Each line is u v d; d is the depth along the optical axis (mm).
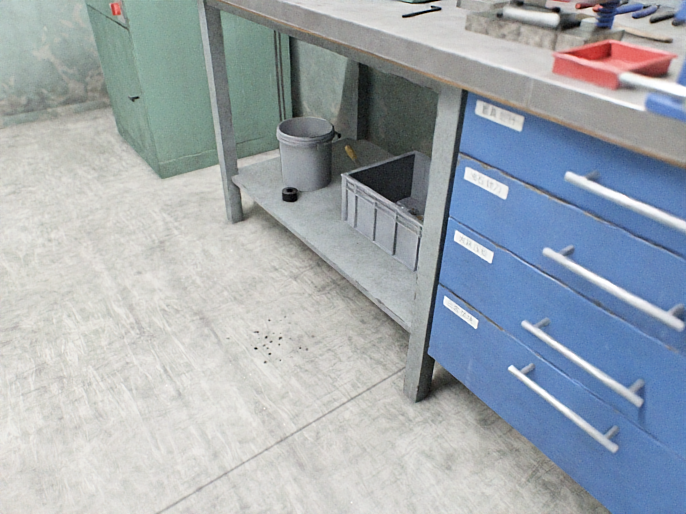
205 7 1520
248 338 1466
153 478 1115
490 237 888
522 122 757
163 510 1058
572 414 817
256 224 1963
